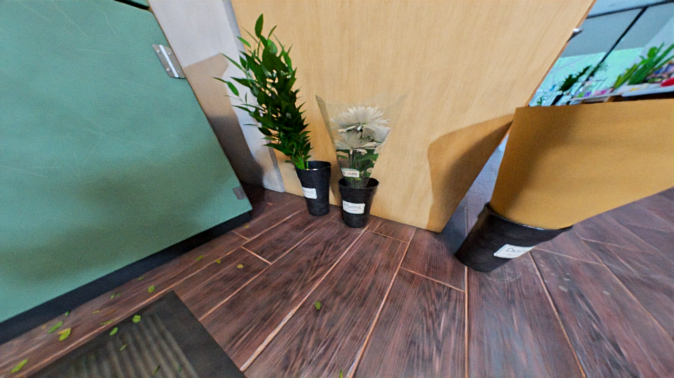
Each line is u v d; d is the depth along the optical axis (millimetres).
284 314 381
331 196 819
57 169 288
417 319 365
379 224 686
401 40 372
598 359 300
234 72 639
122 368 301
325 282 452
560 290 416
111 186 344
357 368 297
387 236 619
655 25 3650
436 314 373
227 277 474
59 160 286
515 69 318
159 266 515
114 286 448
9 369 307
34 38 237
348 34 412
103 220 352
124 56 300
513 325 351
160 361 309
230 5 520
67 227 319
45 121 265
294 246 584
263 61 328
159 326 362
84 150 302
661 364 292
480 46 322
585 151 216
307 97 569
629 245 548
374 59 416
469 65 344
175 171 418
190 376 290
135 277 478
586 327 344
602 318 358
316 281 455
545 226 317
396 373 290
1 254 276
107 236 365
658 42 3342
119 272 446
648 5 3560
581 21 1489
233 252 562
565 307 380
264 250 567
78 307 406
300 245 585
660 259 494
